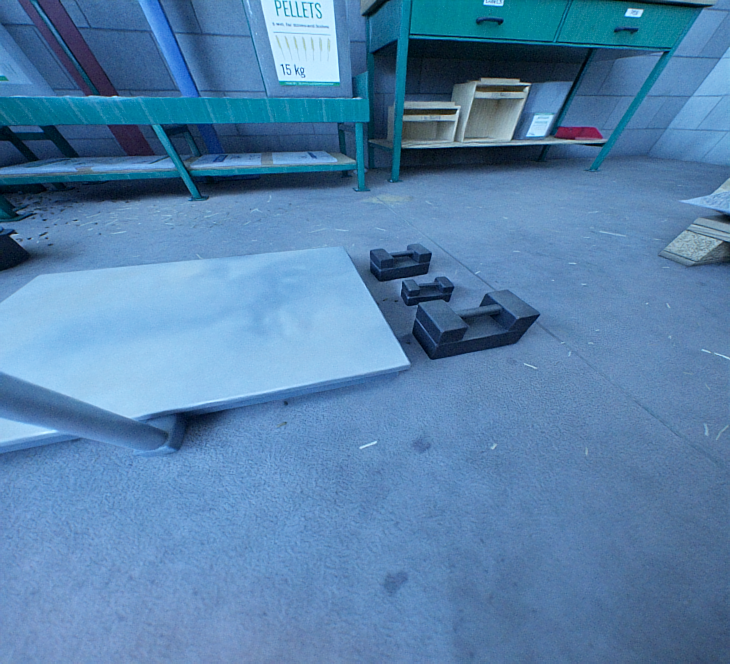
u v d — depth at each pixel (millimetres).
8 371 366
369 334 426
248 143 1778
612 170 1957
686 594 243
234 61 1463
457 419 380
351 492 308
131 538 275
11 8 1180
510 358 474
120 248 856
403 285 585
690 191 1447
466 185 1570
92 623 229
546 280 691
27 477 321
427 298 585
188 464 332
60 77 1369
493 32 1195
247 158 1367
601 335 522
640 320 559
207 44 1392
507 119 1690
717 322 553
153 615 233
